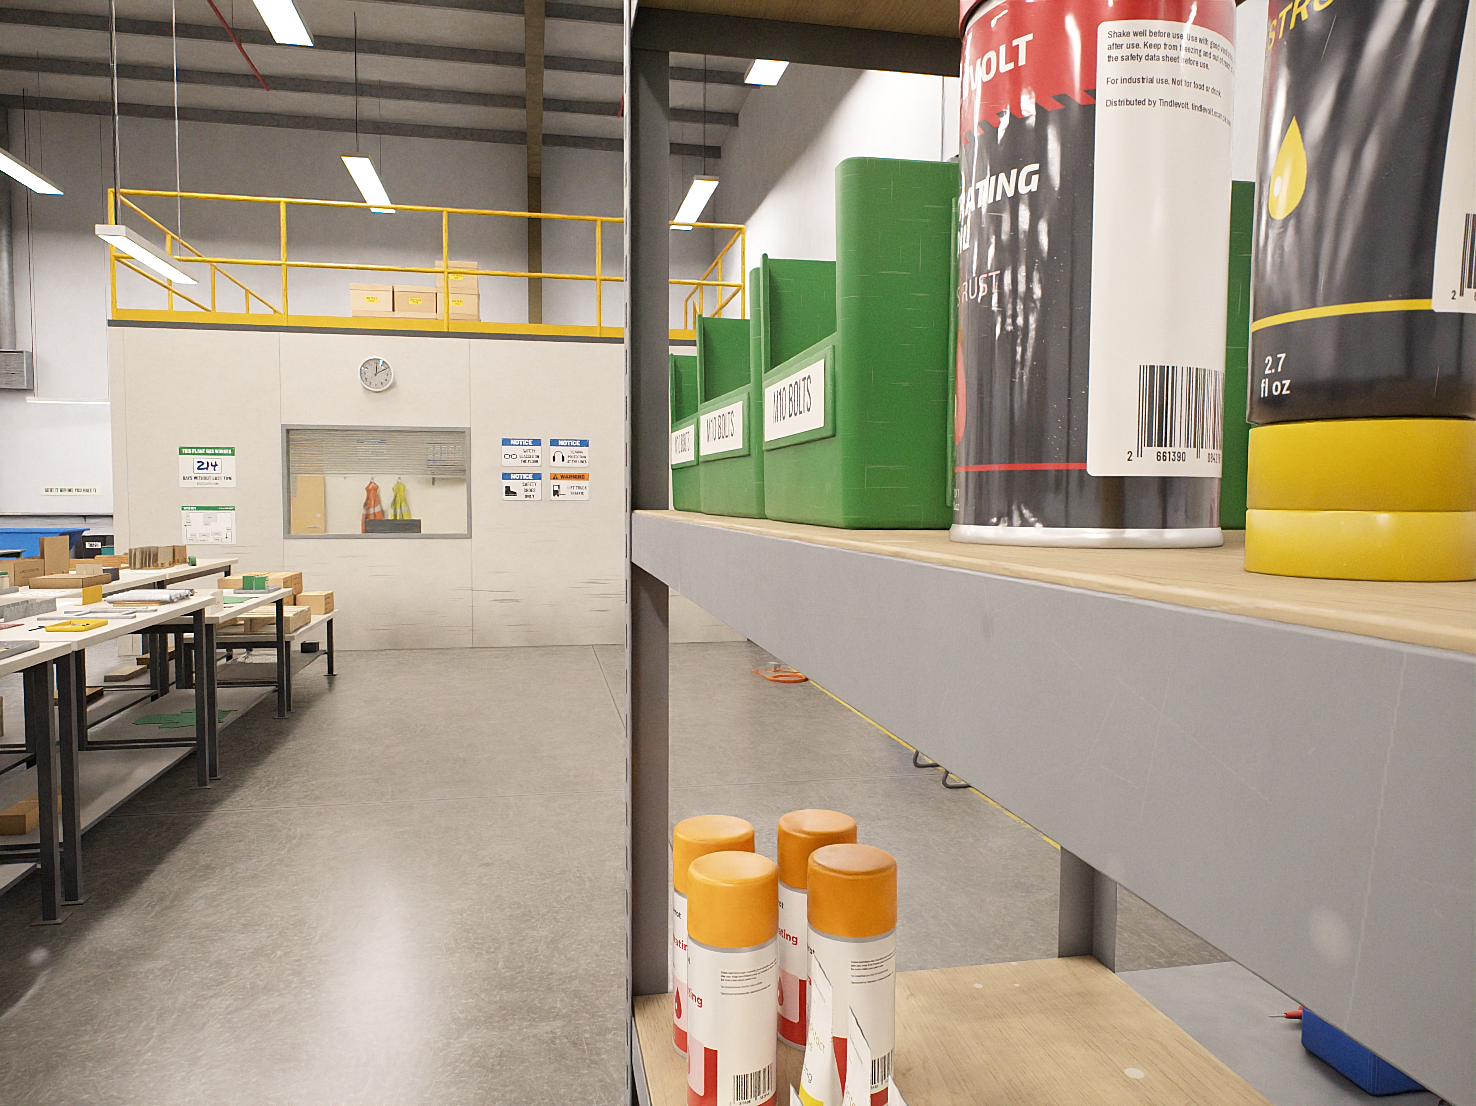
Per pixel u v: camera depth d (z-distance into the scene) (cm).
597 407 933.6
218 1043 255.6
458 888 357.3
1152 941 317.1
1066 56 22.5
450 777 498.0
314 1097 232.9
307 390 884.3
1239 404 36.8
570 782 490.3
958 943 315.1
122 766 440.7
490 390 914.2
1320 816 10.3
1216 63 22.7
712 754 544.9
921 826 427.1
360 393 892.9
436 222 1688.2
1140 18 22.0
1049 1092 74.3
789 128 1256.8
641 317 85.4
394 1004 275.6
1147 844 13.2
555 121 1601.3
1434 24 13.2
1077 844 14.9
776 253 1327.9
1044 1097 73.7
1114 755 14.0
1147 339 22.5
